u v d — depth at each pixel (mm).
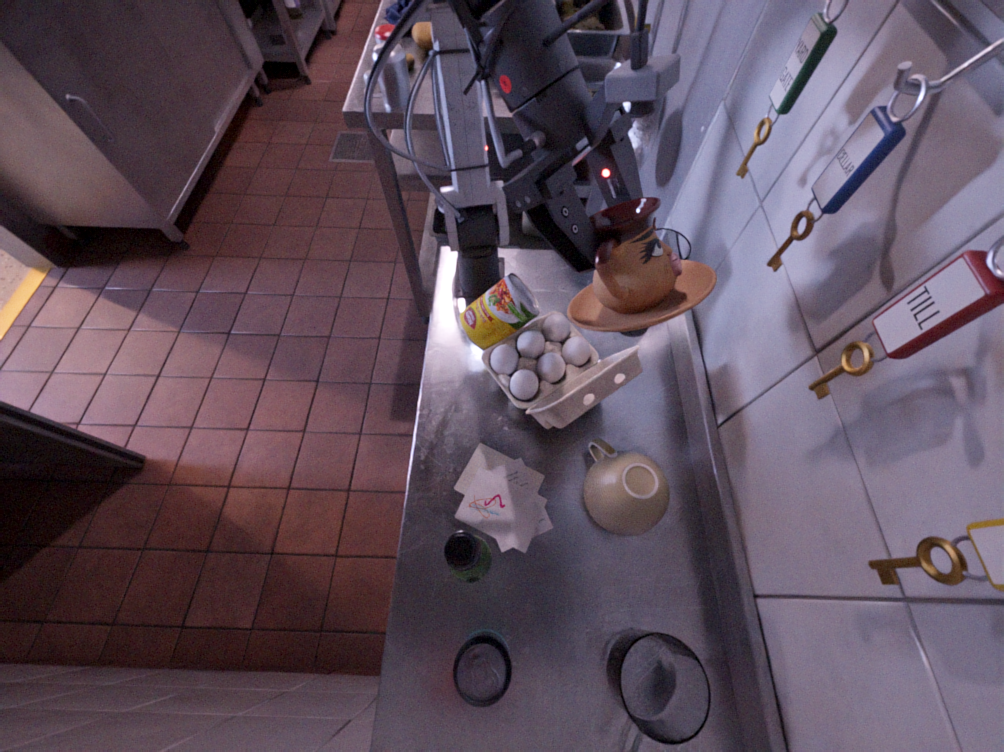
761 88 488
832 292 370
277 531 1358
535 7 268
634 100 263
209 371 1621
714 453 539
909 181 302
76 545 1325
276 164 2193
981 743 245
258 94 2380
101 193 1609
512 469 584
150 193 1663
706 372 598
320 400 1574
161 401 1559
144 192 1636
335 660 1197
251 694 873
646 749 447
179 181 1805
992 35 252
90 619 1233
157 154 1689
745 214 512
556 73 283
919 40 298
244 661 1192
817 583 376
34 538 1333
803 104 416
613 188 366
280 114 2394
